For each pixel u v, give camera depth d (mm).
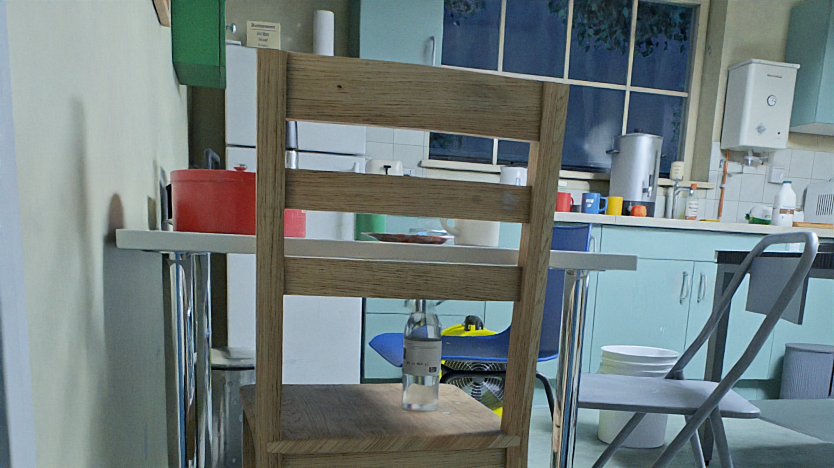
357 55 3383
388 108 960
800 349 3647
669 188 4188
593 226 3504
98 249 944
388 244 1077
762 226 3690
